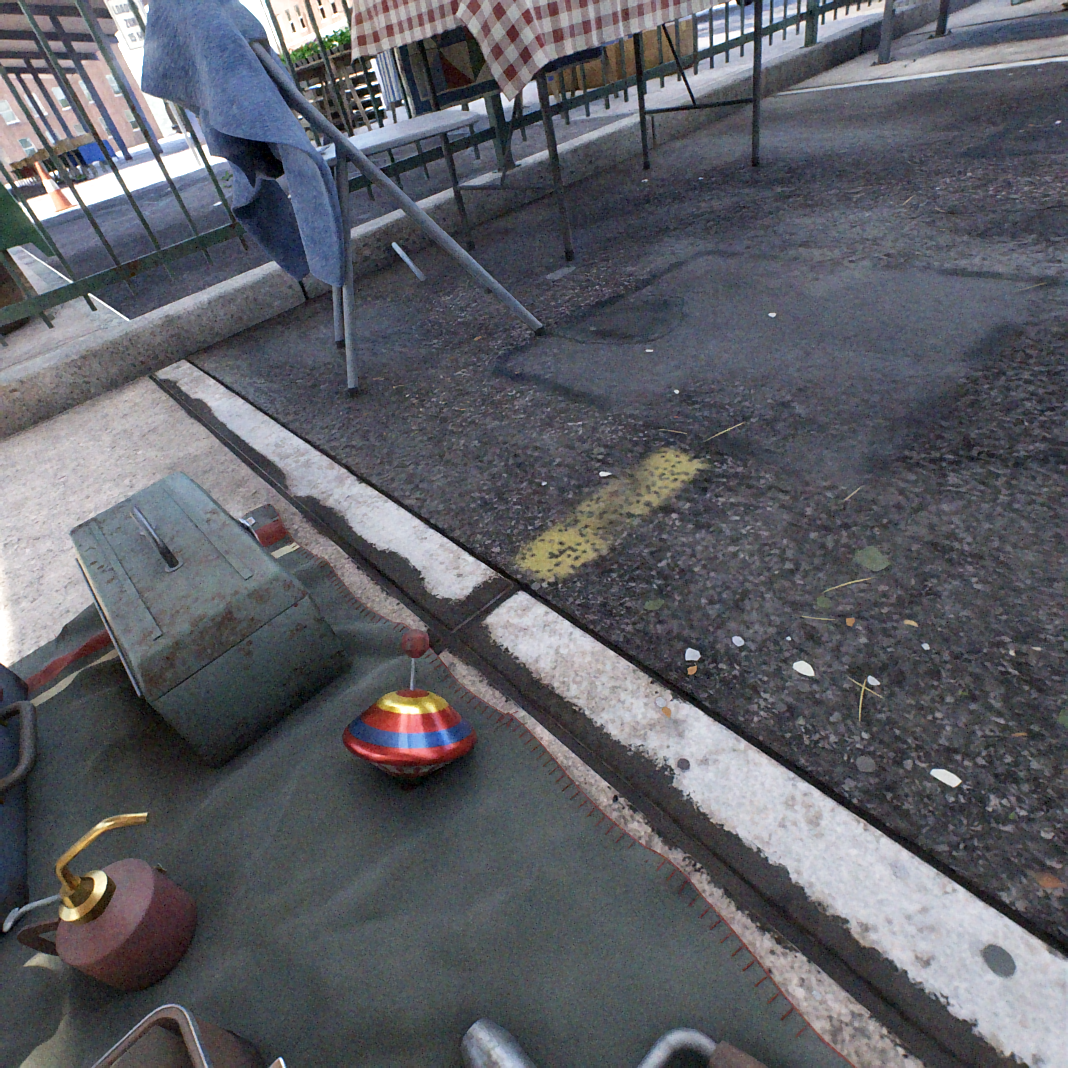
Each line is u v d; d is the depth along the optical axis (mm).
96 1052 502
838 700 597
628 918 491
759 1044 414
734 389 1076
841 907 469
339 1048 463
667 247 1732
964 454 821
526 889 518
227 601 645
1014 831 481
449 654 757
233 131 996
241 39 984
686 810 551
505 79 1438
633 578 784
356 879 562
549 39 1469
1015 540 694
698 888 501
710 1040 408
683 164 2470
